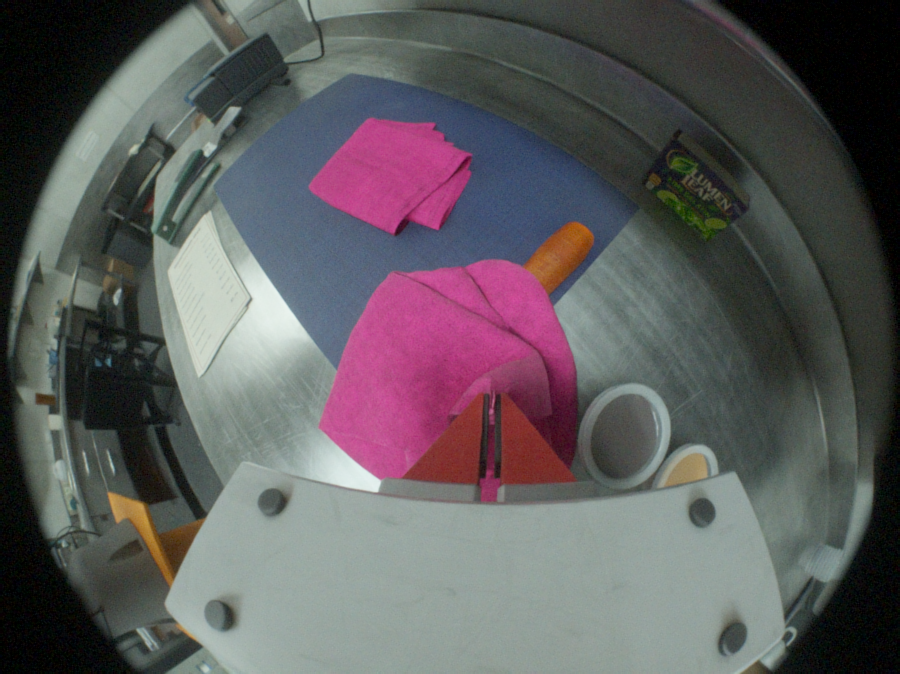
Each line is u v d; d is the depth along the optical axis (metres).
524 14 0.143
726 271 0.176
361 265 0.203
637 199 0.192
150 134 0.698
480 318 0.153
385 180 0.190
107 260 1.110
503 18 0.154
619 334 0.182
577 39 0.139
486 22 0.167
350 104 0.238
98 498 0.377
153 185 1.174
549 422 0.174
